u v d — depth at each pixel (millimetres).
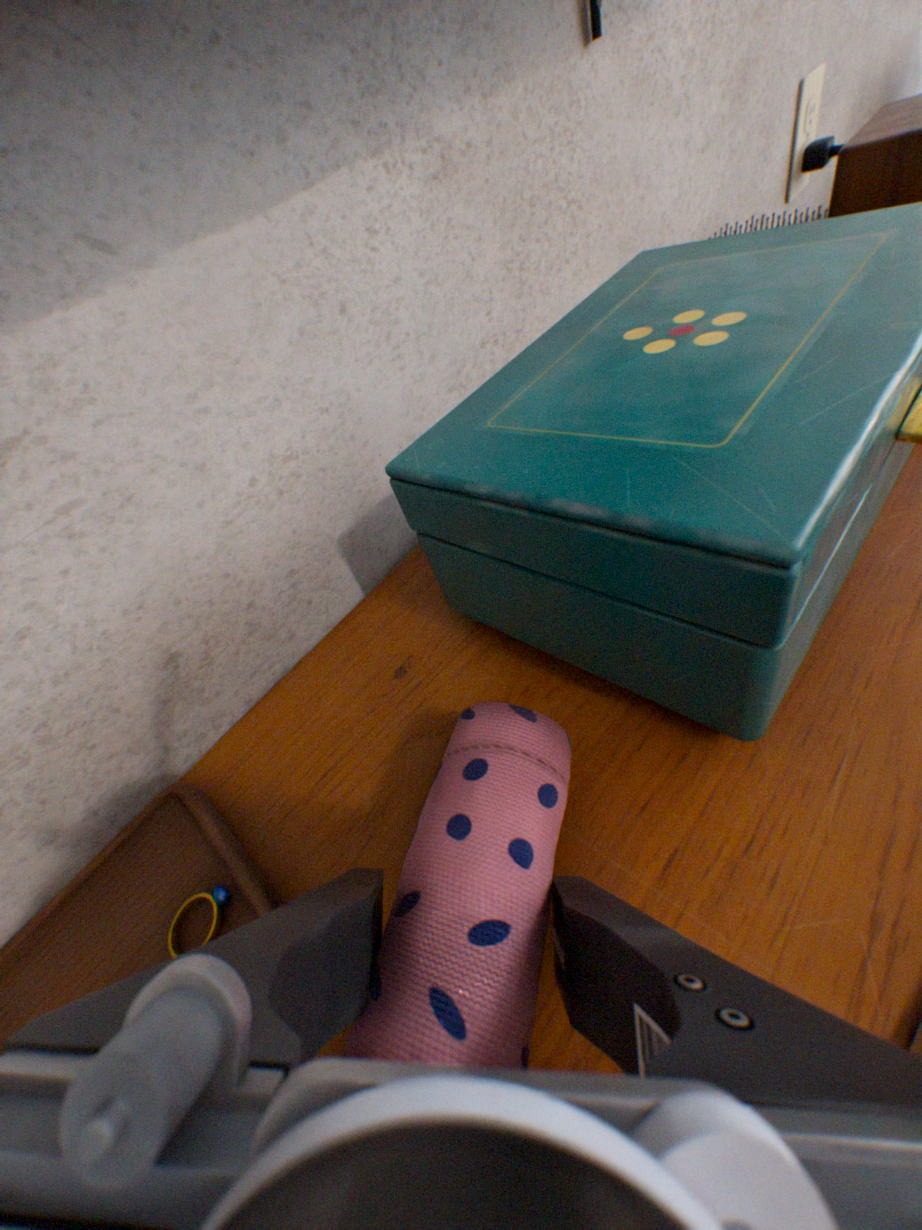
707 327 178
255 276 213
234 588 249
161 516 215
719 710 150
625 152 364
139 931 182
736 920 133
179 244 191
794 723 162
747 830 146
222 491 231
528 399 188
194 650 244
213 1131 58
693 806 155
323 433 258
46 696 205
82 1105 52
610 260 390
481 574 195
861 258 174
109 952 180
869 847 134
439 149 257
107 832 240
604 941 107
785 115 535
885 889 127
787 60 500
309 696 248
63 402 181
